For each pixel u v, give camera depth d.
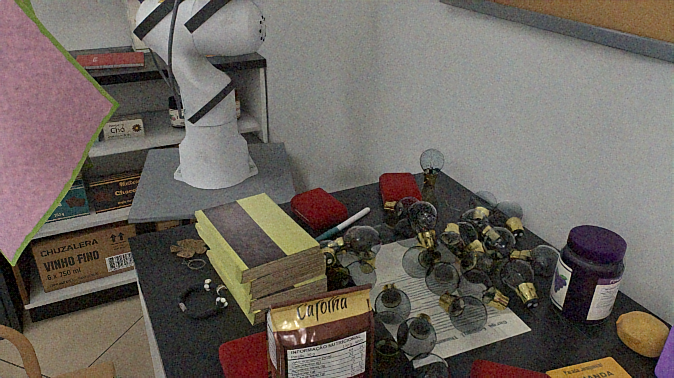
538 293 0.749
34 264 2.126
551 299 0.713
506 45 0.864
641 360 0.643
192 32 1.039
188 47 1.063
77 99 0.473
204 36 1.042
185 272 0.779
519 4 0.807
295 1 1.585
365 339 0.493
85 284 2.020
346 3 1.310
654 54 0.634
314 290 0.713
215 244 0.711
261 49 1.945
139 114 1.938
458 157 1.033
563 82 0.778
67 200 1.896
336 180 1.575
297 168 1.854
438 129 1.073
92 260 2.005
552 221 0.850
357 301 0.492
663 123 0.659
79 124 0.478
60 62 0.453
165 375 0.625
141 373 1.801
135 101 2.109
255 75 1.977
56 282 1.975
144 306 0.789
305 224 0.898
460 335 0.673
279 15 1.721
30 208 0.459
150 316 0.698
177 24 1.038
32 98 0.442
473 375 0.584
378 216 0.924
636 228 0.720
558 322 0.698
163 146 2.029
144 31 1.054
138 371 1.809
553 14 0.756
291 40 1.672
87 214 1.950
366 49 1.267
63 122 0.465
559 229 0.840
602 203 0.760
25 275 1.955
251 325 0.684
